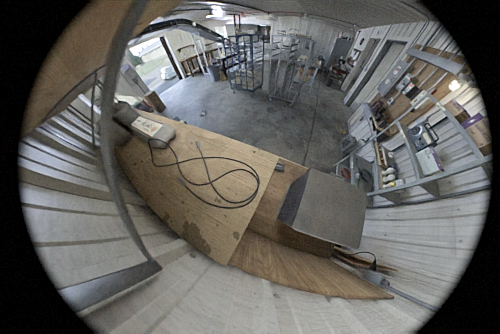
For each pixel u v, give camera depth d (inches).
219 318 2.57
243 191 9.93
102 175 7.09
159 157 11.95
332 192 14.89
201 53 131.97
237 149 12.02
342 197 14.40
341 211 13.45
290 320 3.24
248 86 94.04
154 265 3.40
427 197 12.98
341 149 70.00
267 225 23.40
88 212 2.91
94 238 2.21
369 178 40.60
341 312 3.52
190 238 7.94
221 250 7.58
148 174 10.86
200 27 66.78
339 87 119.94
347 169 57.71
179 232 8.12
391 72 28.39
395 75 26.03
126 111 11.37
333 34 95.22
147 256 2.87
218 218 8.85
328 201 14.32
